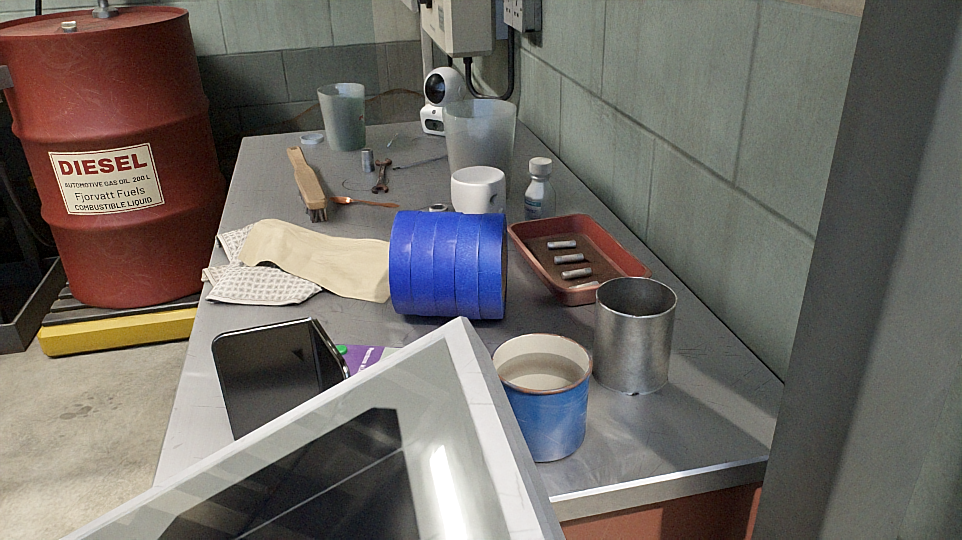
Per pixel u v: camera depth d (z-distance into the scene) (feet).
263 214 3.644
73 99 6.544
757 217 2.418
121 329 7.523
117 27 6.861
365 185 3.971
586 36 3.765
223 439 2.111
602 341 2.219
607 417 2.147
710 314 2.651
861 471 1.485
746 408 2.163
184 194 7.428
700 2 2.599
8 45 6.369
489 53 5.139
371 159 4.132
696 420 2.122
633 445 2.034
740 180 2.492
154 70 6.819
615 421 2.130
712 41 2.553
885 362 1.348
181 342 7.753
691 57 2.715
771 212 2.334
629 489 1.908
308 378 2.036
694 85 2.720
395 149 4.531
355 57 9.054
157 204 7.242
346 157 4.419
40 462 6.114
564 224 3.271
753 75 2.334
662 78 2.973
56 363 7.462
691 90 2.748
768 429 2.076
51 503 5.683
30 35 6.260
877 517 1.574
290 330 1.950
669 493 1.951
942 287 1.291
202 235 7.749
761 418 2.120
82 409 6.755
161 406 6.762
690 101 2.767
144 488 5.805
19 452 6.235
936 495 1.786
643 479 1.916
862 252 1.322
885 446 1.465
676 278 2.906
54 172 6.920
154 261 7.449
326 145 4.652
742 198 2.494
